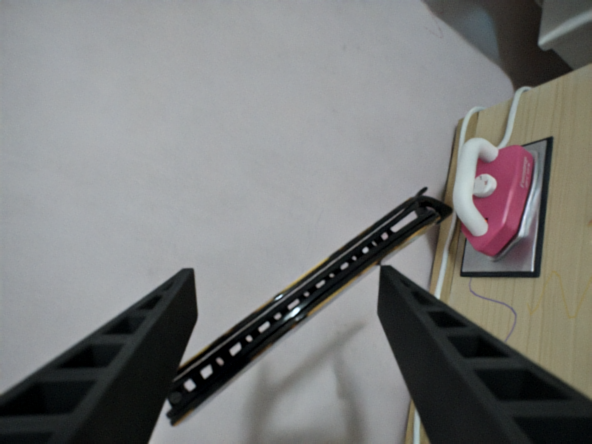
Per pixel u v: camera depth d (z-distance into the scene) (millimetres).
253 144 369
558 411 60
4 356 261
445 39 530
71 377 69
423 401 88
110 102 309
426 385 86
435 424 81
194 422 316
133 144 315
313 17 421
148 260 311
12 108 277
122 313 93
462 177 366
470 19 563
